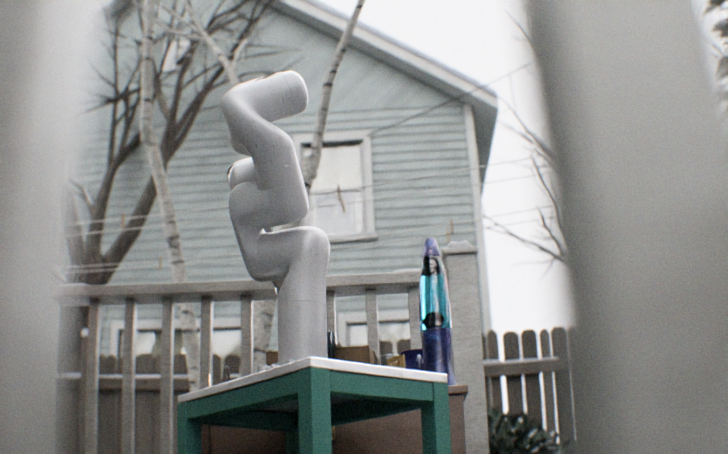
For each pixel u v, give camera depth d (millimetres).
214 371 6235
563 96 124
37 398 128
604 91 123
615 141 119
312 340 1468
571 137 121
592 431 112
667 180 117
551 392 6019
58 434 135
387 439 1719
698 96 122
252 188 1530
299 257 1519
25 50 133
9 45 133
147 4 5555
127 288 2347
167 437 2210
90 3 164
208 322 2336
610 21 128
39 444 126
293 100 1532
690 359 106
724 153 118
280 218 1521
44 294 136
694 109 121
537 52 142
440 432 1349
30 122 133
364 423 1736
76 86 156
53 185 143
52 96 144
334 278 2327
